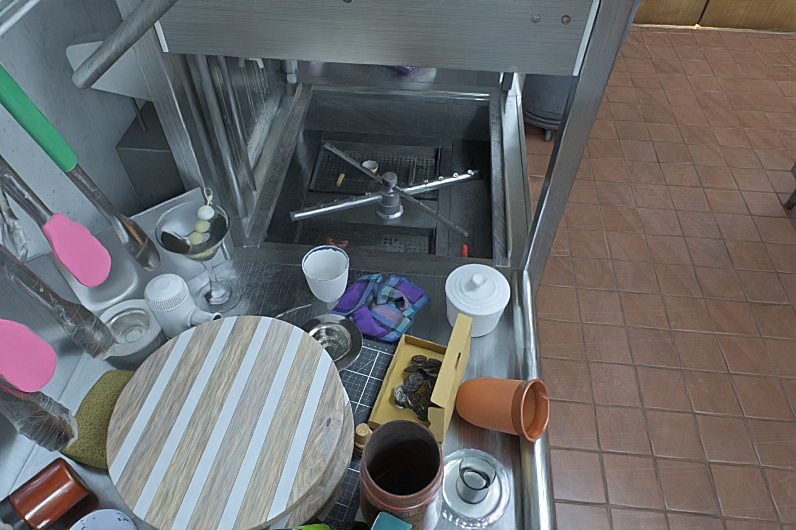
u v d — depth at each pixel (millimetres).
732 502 1638
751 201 2482
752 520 1608
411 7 674
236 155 1138
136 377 749
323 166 1540
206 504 642
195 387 738
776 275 2205
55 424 481
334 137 1581
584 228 2364
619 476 1686
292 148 1305
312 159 1517
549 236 940
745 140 2770
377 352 936
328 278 1018
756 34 3472
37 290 481
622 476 1686
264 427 702
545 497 751
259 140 1281
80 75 732
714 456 1728
